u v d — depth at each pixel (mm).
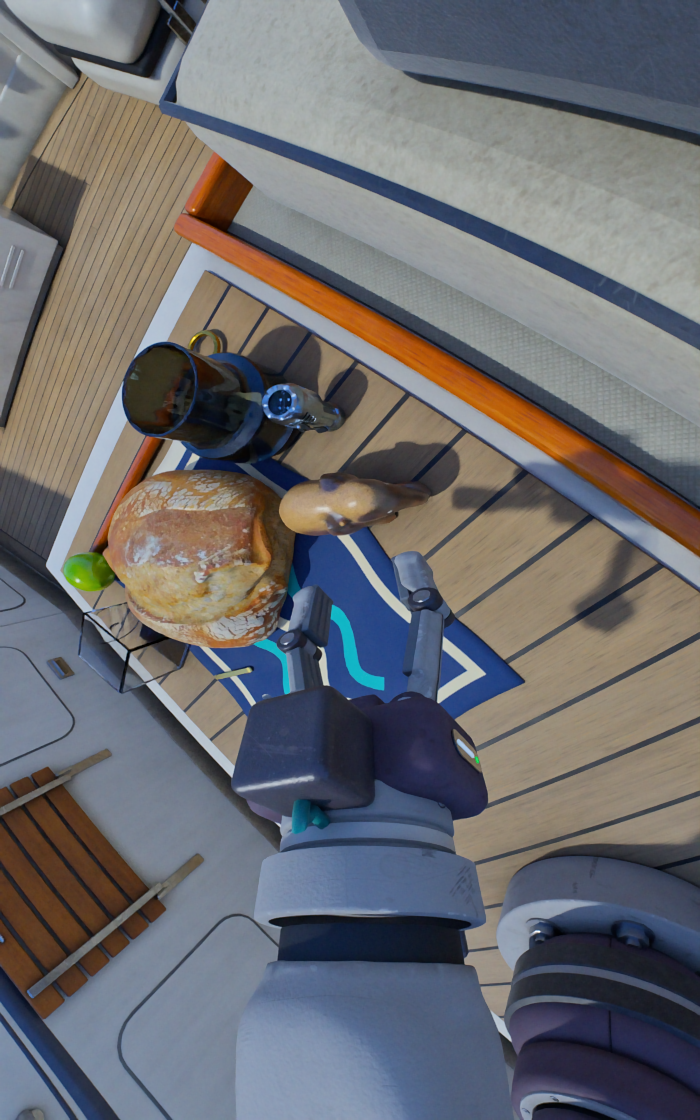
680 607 236
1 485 1837
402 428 292
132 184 1106
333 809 83
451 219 153
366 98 147
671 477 225
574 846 298
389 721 100
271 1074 50
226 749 471
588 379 233
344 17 142
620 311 141
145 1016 791
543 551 266
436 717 97
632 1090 163
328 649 366
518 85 109
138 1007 801
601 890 259
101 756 1229
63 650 1451
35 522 1744
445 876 72
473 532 285
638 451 230
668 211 115
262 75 164
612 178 119
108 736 1296
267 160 196
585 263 136
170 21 693
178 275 363
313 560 352
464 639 303
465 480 280
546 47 91
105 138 1121
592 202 124
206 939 979
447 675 316
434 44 106
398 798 85
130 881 982
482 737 315
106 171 1145
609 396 230
